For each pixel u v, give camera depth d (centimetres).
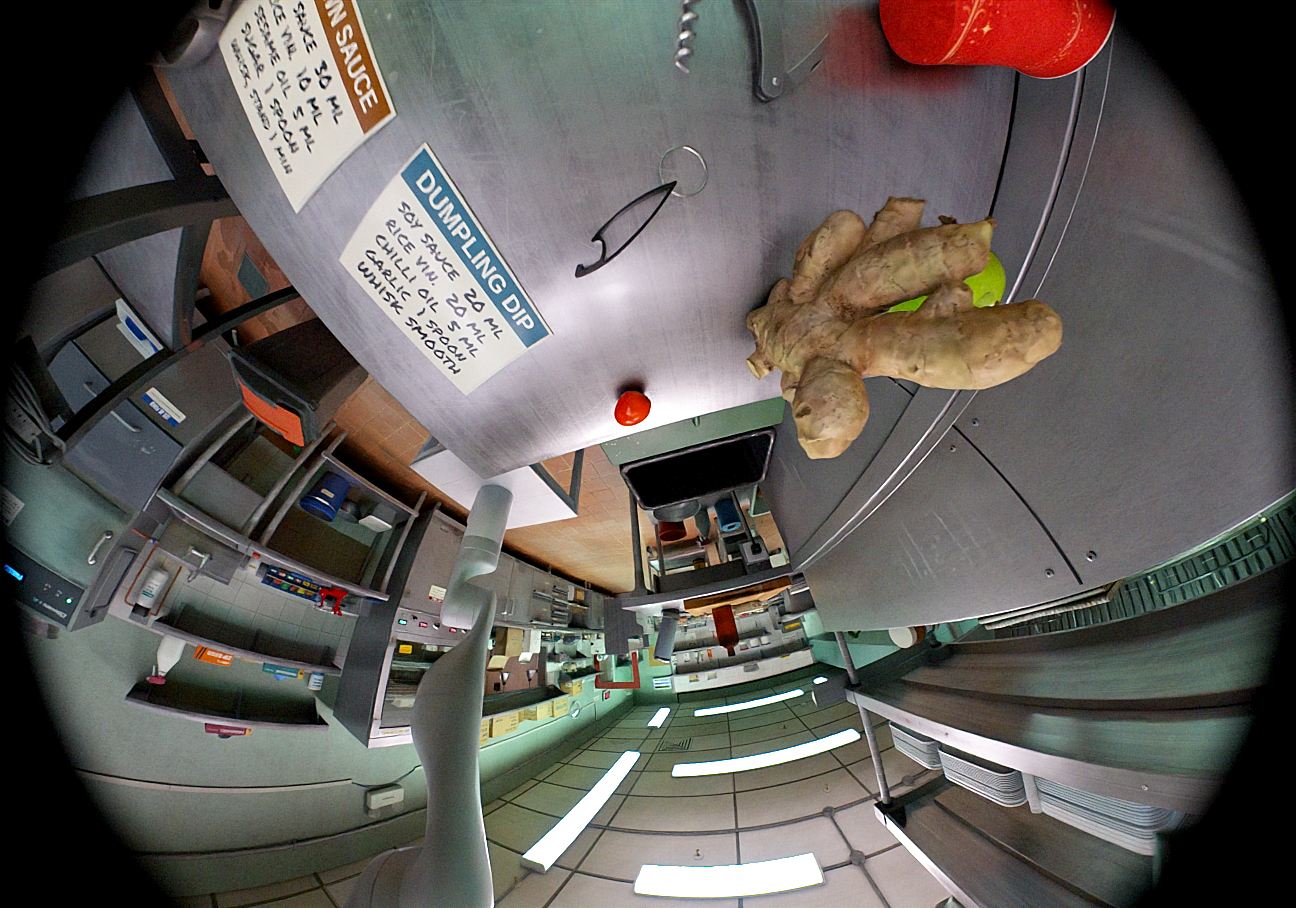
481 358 13.4
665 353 15.5
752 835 74.5
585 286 11.5
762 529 287.0
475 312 11.1
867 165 5.7
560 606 281.9
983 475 13.7
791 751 166.9
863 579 37.8
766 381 18.1
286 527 69.7
